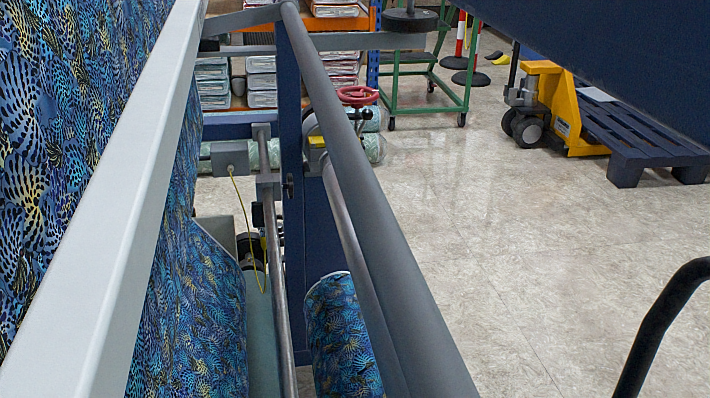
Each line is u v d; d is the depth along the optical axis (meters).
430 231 2.280
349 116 1.342
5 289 0.237
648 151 2.614
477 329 1.785
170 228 0.593
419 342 0.286
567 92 2.825
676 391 1.582
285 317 0.690
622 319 1.840
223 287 1.061
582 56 0.107
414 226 2.311
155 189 0.237
